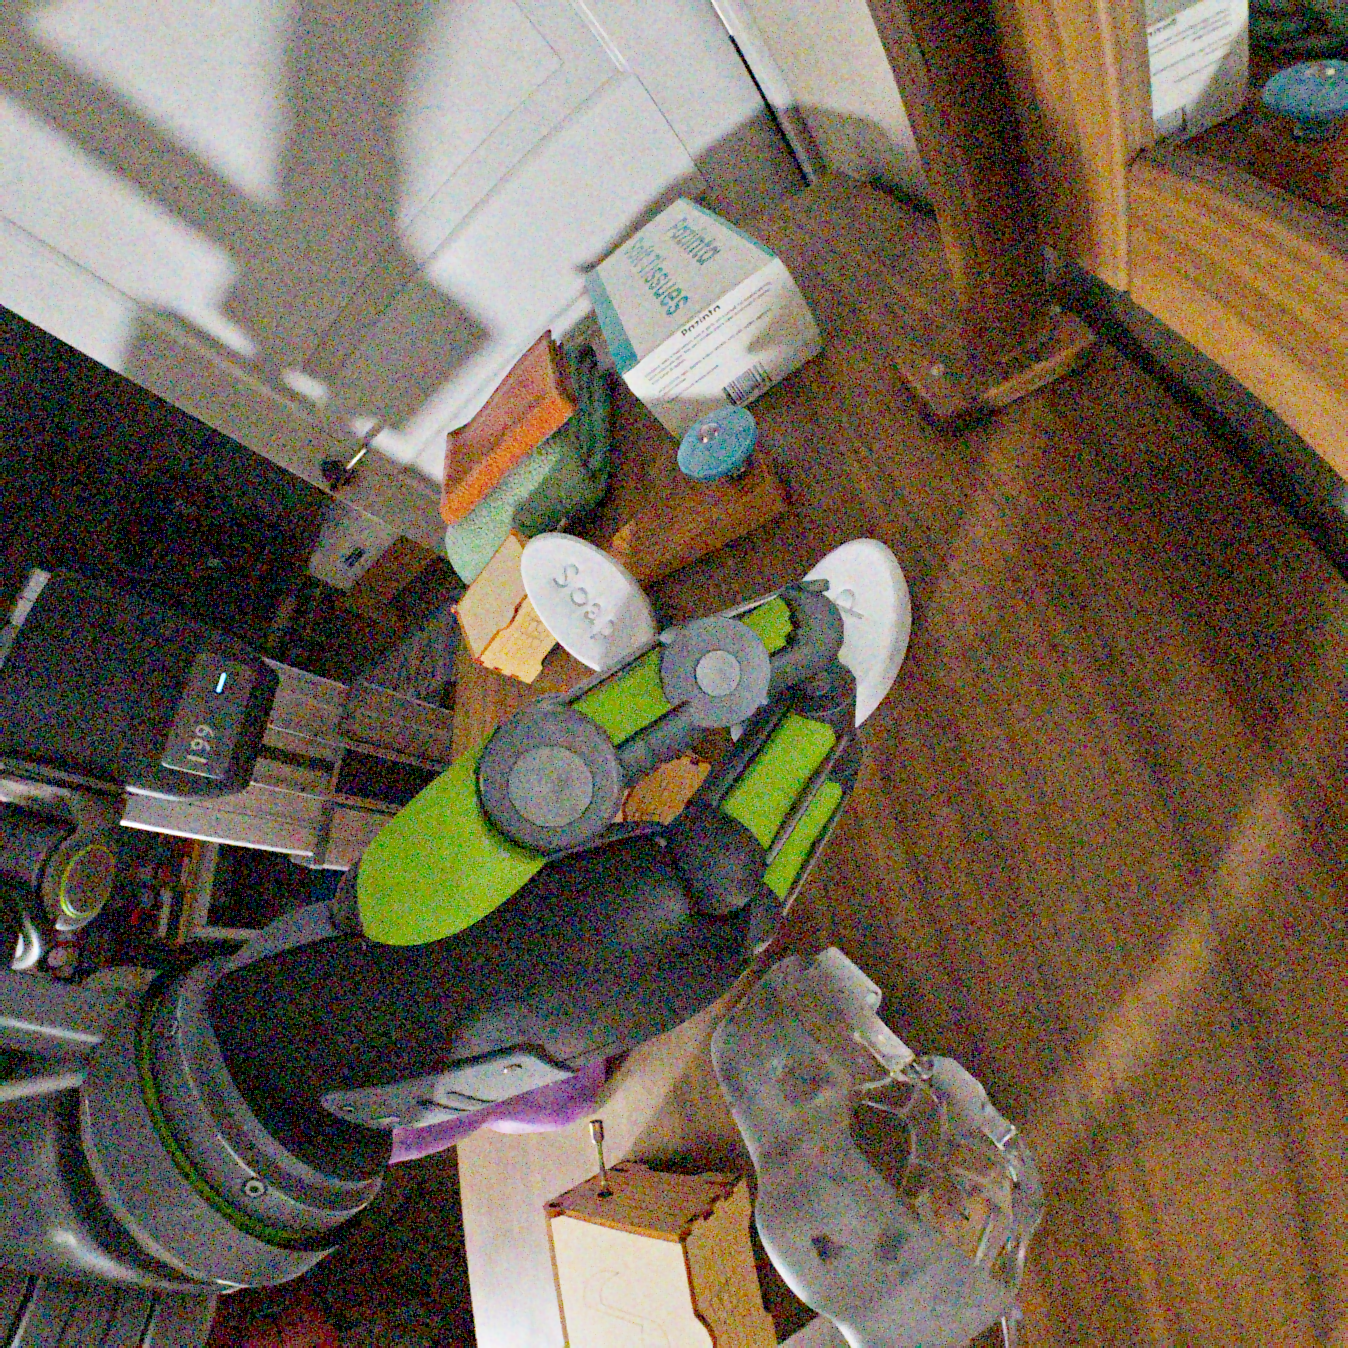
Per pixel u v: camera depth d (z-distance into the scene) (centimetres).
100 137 29.4
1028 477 18.9
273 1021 5.8
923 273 26.6
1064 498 17.7
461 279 56.6
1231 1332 5.2
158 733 31.6
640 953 6.7
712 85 43.0
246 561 437.3
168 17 24.0
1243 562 12.9
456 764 7.8
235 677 37.8
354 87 35.8
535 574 26.7
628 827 7.7
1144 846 12.4
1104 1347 6.7
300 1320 54.3
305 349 58.1
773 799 8.1
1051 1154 10.3
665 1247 11.4
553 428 34.7
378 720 65.3
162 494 333.7
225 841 45.8
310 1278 66.2
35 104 23.8
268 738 52.6
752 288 25.0
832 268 31.9
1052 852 14.1
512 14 34.1
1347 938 8.0
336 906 7.2
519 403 37.7
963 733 17.3
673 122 45.9
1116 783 13.6
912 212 29.4
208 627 37.4
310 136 38.3
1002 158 12.4
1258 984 9.1
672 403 29.9
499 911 6.7
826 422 26.8
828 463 25.6
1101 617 15.6
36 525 294.9
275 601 458.8
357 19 30.7
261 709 39.2
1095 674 15.1
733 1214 13.3
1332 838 9.1
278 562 436.5
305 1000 6.0
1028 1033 12.3
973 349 20.9
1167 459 15.5
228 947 297.6
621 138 46.6
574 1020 6.7
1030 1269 8.9
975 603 18.7
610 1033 7.3
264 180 40.2
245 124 34.9
